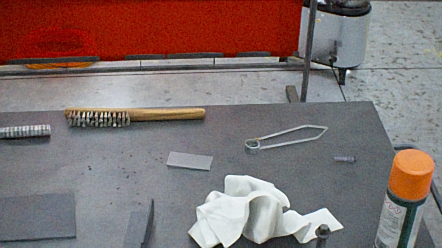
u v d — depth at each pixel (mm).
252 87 3257
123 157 1457
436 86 3308
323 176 1426
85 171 1421
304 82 2920
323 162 1460
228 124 1550
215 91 3225
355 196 1383
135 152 1470
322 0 3137
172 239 1285
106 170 1425
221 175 1422
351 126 1555
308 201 1370
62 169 1423
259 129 1539
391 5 3919
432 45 3599
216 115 1574
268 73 3349
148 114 1540
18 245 1260
